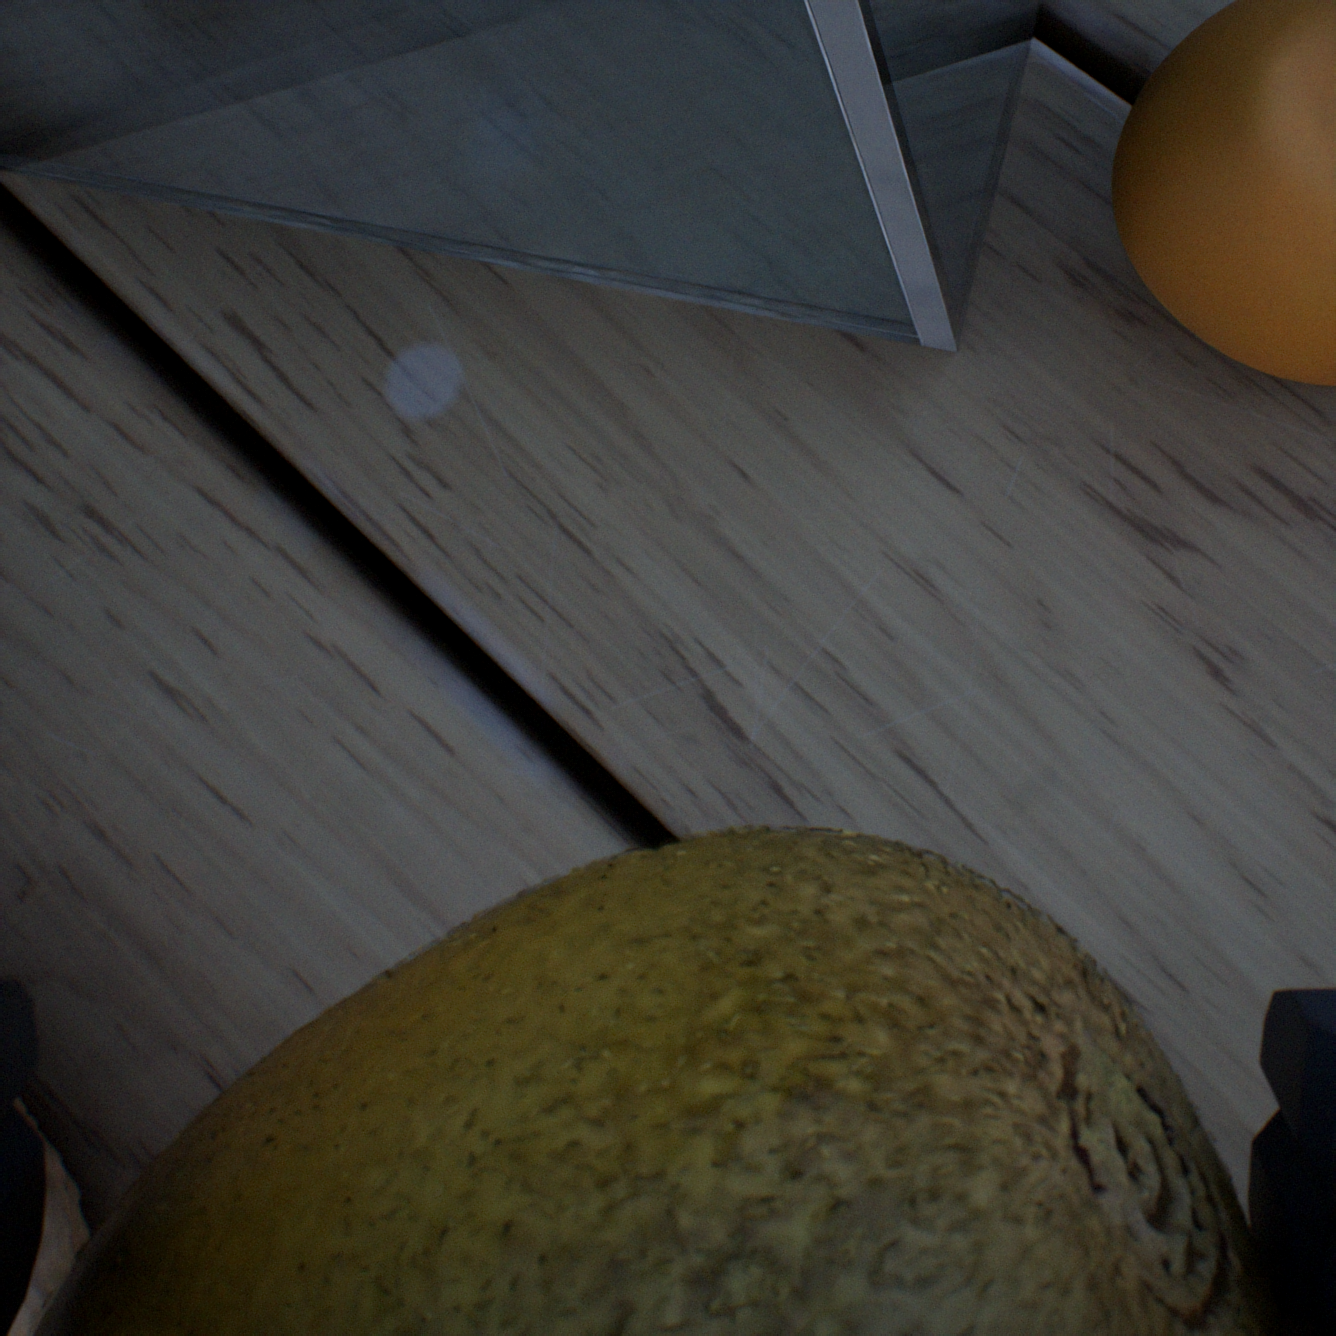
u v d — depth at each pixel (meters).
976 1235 0.071
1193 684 0.221
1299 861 0.213
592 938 0.082
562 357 0.249
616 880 0.088
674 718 0.231
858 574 0.232
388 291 0.256
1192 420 0.231
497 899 0.227
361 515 0.247
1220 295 0.201
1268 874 0.213
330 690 0.239
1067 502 0.231
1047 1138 0.077
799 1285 0.068
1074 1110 0.080
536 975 0.082
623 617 0.236
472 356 0.251
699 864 0.088
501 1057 0.077
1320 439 0.228
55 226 0.270
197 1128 0.092
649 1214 0.070
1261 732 0.218
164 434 0.255
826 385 0.241
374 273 0.257
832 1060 0.074
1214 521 0.227
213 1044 0.228
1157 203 0.202
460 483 0.245
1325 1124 0.086
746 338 0.245
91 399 0.259
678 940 0.080
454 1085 0.077
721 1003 0.076
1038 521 0.231
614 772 0.232
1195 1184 0.085
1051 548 0.229
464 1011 0.082
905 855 0.091
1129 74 0.252
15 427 0.259
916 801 0.223
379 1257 0.073
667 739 0.230
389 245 0.258
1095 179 0.244
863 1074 0.074
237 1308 0.076
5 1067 0.086
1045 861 0.218
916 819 0.222
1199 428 0.231
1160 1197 0.083
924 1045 0.076
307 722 0.239
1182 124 0.197
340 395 0.252
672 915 0.083
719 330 0.246
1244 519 0.226
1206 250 0.198
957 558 0.231
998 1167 0.074
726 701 0.230
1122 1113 0.083
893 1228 0.070
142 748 0.241
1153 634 0.224
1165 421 0.232
